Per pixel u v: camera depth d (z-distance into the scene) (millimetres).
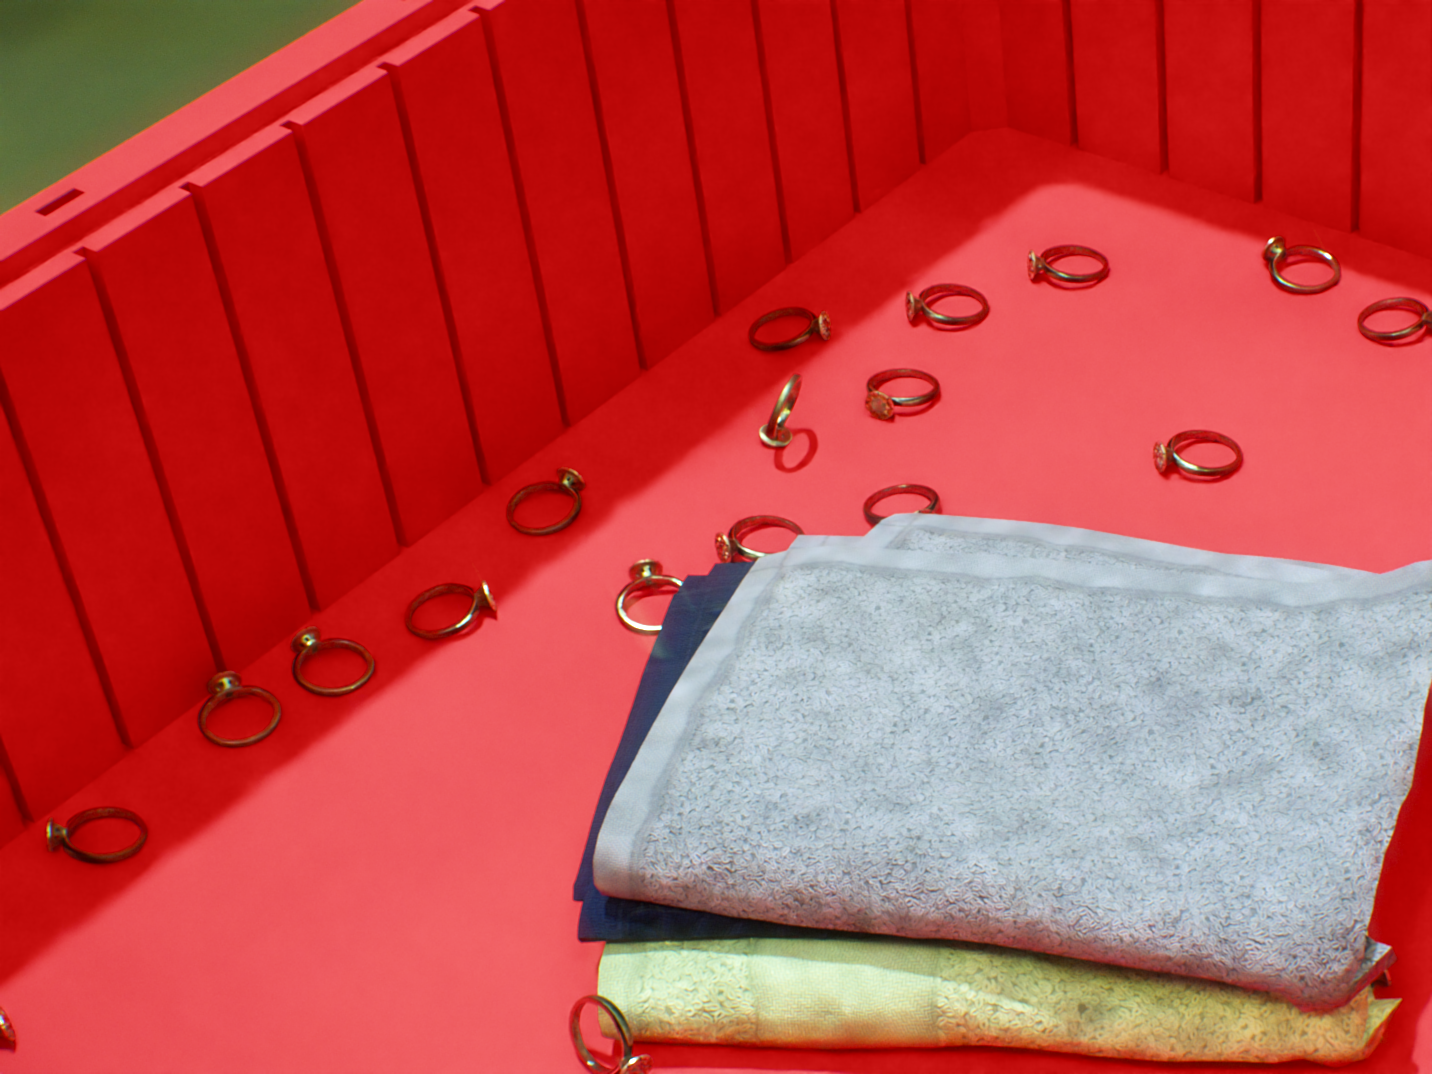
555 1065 721
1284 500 860
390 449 848
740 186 927
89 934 763
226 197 764
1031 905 688
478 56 816
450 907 762
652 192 895
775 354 928
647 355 922
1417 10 889
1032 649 752
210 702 818
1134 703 735
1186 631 756
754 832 708
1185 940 680
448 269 839
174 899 770
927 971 704
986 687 742
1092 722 730
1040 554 791
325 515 837
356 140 793
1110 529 855
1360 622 751
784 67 922
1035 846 696
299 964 751
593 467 892
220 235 768
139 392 767
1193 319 927
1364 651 742
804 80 932
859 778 721
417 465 859
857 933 714
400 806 790
